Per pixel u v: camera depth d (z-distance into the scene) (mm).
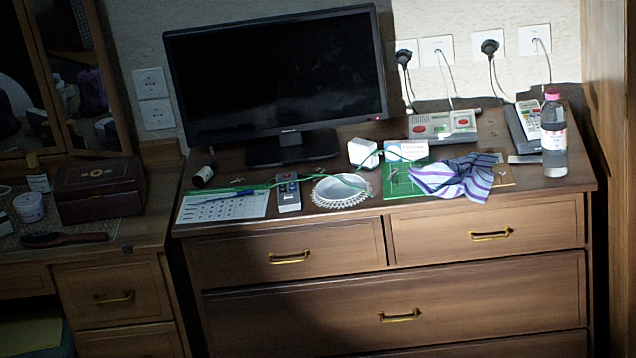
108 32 2865
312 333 2838
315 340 2850
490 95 3018
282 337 2839
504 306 2828
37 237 2729
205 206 2727
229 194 2744
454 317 2837
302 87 2817
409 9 2879
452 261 2773
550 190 2653
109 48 2887
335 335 2845
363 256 2726
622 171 2547
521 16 2906
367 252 2720
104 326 2809
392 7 2873
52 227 2739
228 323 2806
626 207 2553
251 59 2762
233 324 2809
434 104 3023
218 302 2772
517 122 2861
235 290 2766
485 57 2950
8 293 2742
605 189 2813
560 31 2934
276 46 2753
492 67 2976
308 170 2828
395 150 2796
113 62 2908
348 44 2774
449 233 2706
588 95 2917
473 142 2867
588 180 2662
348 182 2737
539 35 2927
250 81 2791
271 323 2814
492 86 2966
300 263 2726
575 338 2898
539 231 2717
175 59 2737
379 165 2815
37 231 2739
